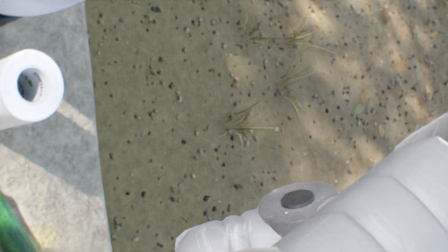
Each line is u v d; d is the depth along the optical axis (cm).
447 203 5.6
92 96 51.5
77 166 49.8
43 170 47.8
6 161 45.8
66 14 50.1
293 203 9.4
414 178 5.7
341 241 5.3
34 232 46.8
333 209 5.8
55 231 48.0
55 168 48.5
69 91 49.8
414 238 5.4
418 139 6.8
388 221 5.5
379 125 198.9
